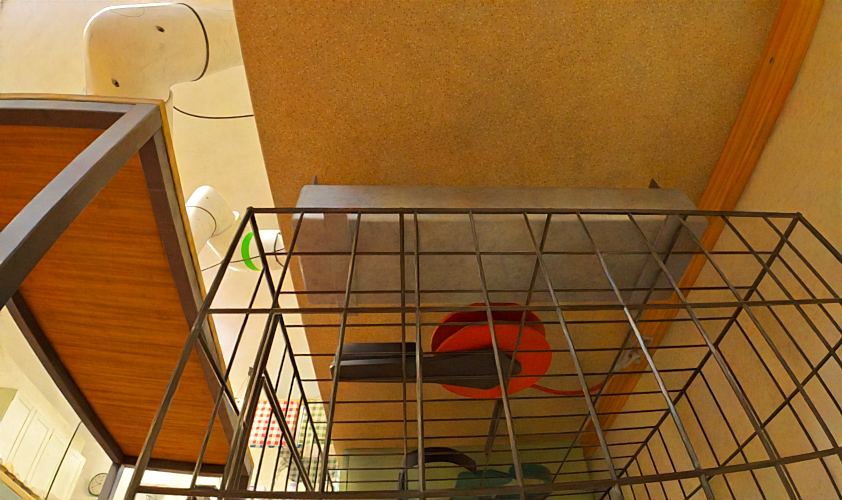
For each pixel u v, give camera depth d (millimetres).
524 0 421
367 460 974
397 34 438
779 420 464
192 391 837
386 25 431
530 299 435
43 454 3334
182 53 631
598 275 428
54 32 1827
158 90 633
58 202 324
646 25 439
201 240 1151
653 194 421
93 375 795
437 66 461
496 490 194
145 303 675
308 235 379
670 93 489
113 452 957
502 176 552
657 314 698
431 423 938
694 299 638
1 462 1081
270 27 425
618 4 425
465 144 521
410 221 375
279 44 436
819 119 409
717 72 473
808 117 423
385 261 403
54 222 321
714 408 584
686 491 637
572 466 978
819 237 356
